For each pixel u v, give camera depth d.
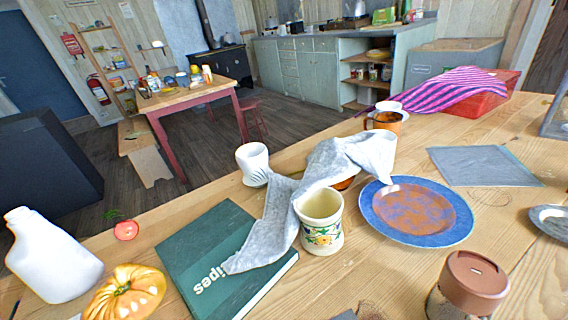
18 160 1.618
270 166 0.712
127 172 2.419
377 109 0.805
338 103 2.780
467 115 0.757
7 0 3.780
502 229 0.411
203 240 0.472
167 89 1.966
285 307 0.360
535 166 0.528
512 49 1.687
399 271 0.378
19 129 1.564
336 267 0.402
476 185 0.504
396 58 1.974
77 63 3.560
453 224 0.418
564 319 0.294
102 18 3.512
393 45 2.050
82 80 3.662
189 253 0.450
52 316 0.407
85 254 0.434
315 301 0.360
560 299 0.312
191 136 2.979
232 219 0.510
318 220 0.367
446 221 0.437
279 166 0.703
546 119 0.591
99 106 3.918
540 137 0.615
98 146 3.230
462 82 0.770
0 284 0.492
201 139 2.842
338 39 2.389
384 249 0.416
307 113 2.998
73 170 1.819
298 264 0.418
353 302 0.350
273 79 3.903
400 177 0.544
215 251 0.443
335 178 0.432
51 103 4.607
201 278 0.400
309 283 0.386
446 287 0.260
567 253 0.360
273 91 4.172
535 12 1.561
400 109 0.781
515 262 0.361
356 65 2.665
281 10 3.851
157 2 3.757
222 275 0.398
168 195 1.941
